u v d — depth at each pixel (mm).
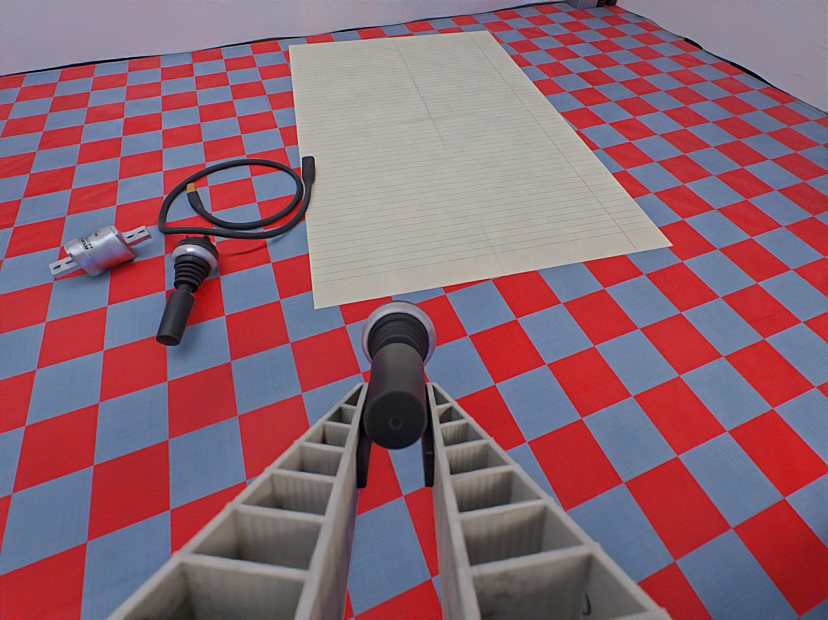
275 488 68
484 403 236
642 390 243
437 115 434
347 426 85
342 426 85
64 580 182
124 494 204
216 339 260
